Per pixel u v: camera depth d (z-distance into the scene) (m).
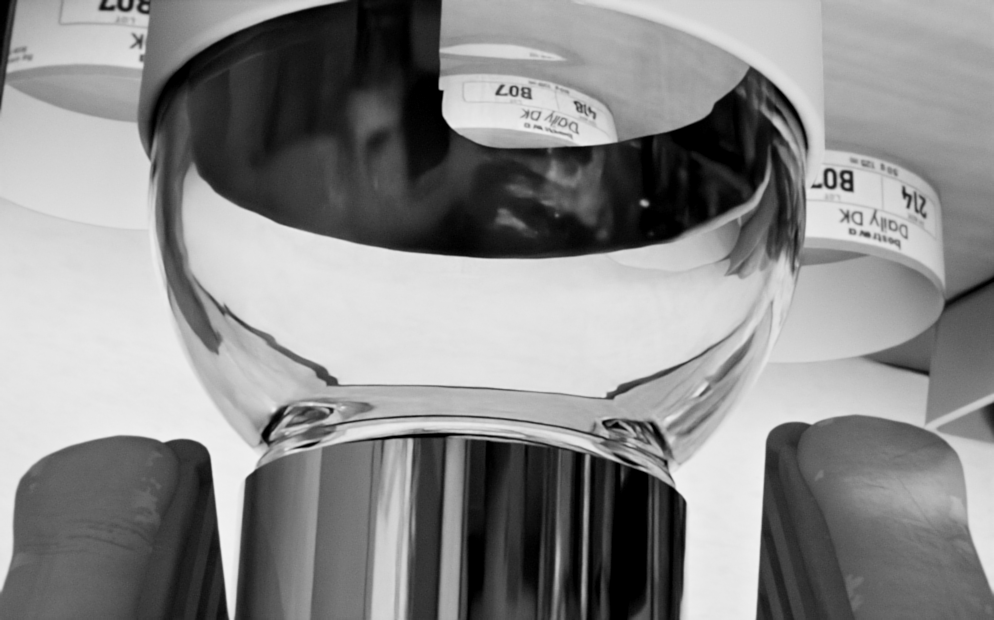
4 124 0.599
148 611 0.131
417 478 0.183
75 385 0.651
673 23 0.190
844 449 0.143
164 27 0.204
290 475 0.189
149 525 0.138
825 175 0.613
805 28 0.206
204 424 0.666
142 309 0.669
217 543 0.150
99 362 0.657
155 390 0.662
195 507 0.144
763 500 0.149
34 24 0.532
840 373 0.782
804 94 0.203
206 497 0.146
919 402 0.794
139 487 0.141
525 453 0.184
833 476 0.140
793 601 0.137
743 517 0.743
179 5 0.201
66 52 0.526
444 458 0.183
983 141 0.613
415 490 0.182
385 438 0.185
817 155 0.214
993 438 0.732
